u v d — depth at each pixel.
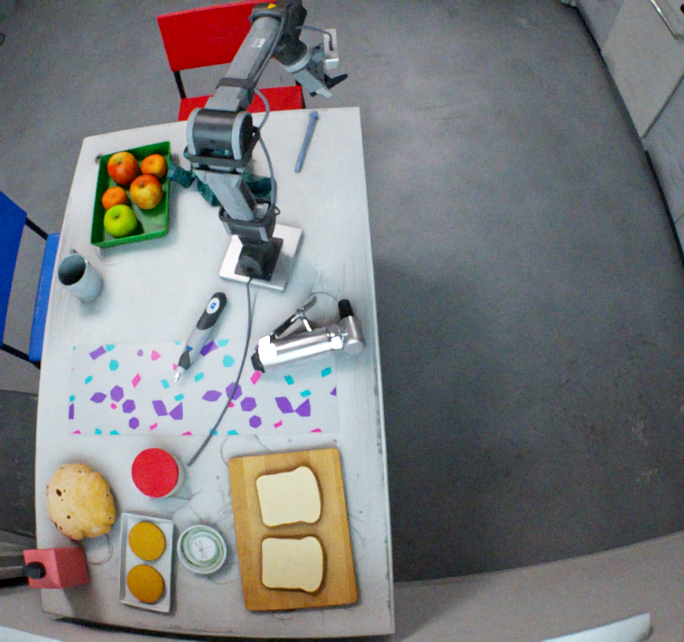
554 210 2.020
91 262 1.119
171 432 0.996
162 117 2.188
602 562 1.423
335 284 1.097
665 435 1.717
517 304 1.887
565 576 1.325
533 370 1.806
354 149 1.209
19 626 0.771
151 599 0.871
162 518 0.942
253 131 0.753
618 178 2.084
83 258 1.029
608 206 2.033
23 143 2.181
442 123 2.158
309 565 0.889
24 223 1.334
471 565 1.592
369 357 1.047
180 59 1.475
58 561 0.798
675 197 1.859
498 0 2.492
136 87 2.264
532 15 2.456
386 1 2.459
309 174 1.186
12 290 1.917
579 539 1.607
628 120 2.206
